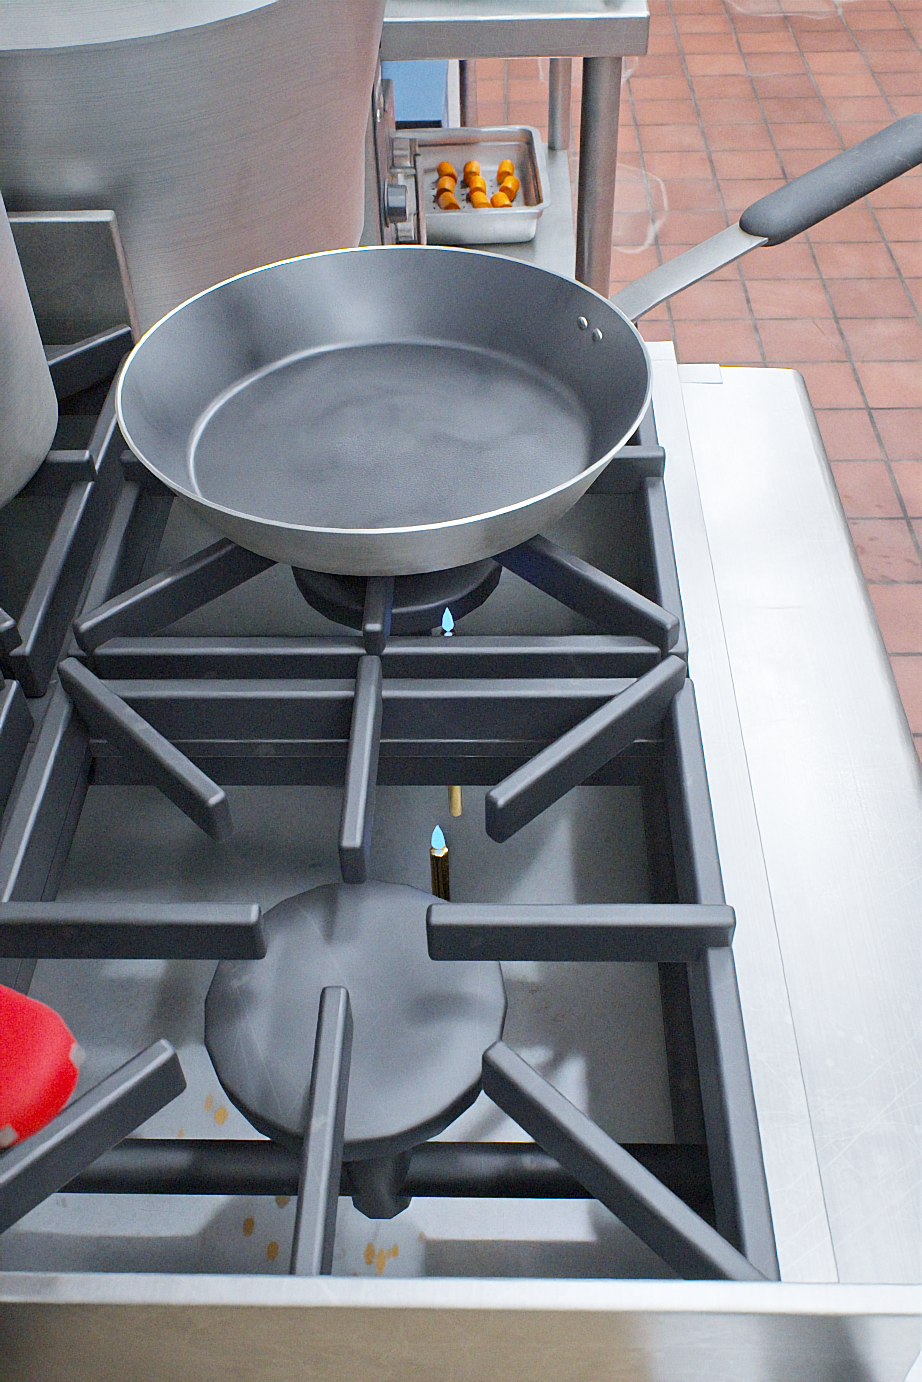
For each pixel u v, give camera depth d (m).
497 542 0.604
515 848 0.860
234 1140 0.624
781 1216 0.431
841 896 0.542
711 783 0.564
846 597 0.677
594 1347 0.334
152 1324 0.330
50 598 0.637
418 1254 0.675
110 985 0.794
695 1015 0.506
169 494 0.707
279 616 0.960
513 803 0.523
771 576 0.688
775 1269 0.401
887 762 0.596
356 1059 0.502
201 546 0.918
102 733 0.579
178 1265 0.674
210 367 0.718
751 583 0.683
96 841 0.873
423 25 1.231
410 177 2.244
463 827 0.874
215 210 0.860
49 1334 0.337
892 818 0.572
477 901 0.831
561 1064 0.749
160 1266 0.674
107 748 0.612
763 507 0.730
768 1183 0.439
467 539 0.586
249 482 0.667
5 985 0.504
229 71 0.813
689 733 0.561
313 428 0.701
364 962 0.535
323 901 0.553
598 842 0.862
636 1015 0.770
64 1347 0.343
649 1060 0.749
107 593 0.638
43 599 0.634
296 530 0.569
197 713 0.593
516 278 0.736
